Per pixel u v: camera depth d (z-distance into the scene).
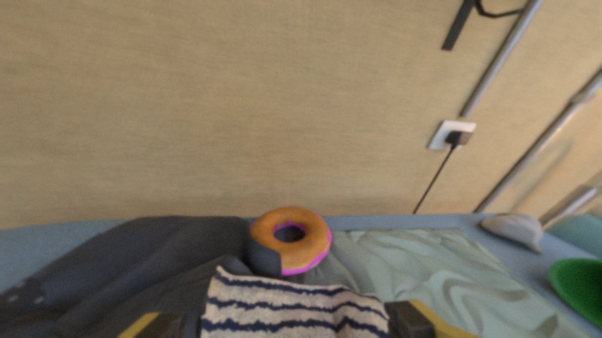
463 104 0.328
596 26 0.289
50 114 0.243
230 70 0.247
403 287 0.167
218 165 0.319
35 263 0.154
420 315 0.058
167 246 0.161
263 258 0.154
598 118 0.395
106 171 0.295
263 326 0.116
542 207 0.558
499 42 0.280
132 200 0.331
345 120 0.310
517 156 0.421
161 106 0.257
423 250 0.216
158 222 0.209
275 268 0.149
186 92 0.253
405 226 0.261
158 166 0.304
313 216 0.215
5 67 0.212
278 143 0.314
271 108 0.281
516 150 0.410
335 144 0.332
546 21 0.274
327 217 0.263
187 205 0.355
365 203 0.428
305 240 0.175
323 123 0.307
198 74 0.244
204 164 0.314
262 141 0.308
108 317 0.105
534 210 0.560
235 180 0.341
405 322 0.055
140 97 0.248
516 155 0.418
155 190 0.327
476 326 0.141
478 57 0.287
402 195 0.433
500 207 0.523
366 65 0.269
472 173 0.429
